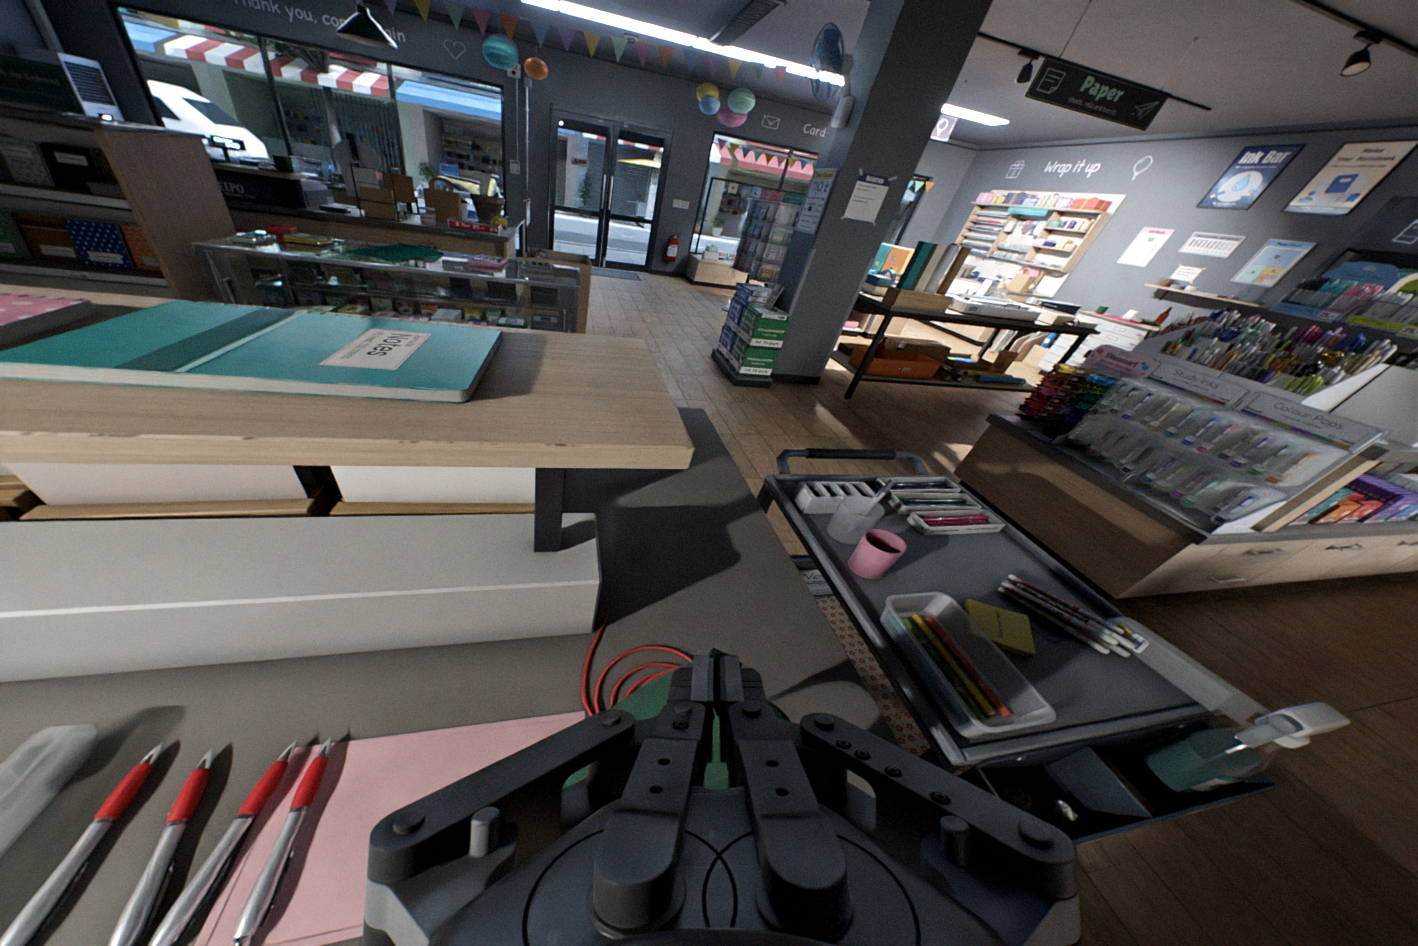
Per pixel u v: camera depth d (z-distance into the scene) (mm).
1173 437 1791
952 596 715
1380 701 1669
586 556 485
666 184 6726
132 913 283
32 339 281
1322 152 3934
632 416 314
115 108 5093
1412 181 3509
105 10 4720
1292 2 2414
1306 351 1603
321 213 2921
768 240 4791
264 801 341
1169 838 1152
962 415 3731
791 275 3351
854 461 2714
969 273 6653
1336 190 3849
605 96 5936
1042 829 89
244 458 234
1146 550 1717
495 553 469
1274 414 1539
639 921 71
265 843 326
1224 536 1563
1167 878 1074
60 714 376
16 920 274
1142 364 1957
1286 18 2561
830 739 120
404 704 422
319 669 438
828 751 118
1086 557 1907
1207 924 1009
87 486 484
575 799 119
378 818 347
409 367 304
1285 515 1577
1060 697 581
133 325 296
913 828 100
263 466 513
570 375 361
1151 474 1761
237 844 324
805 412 3271
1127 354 2010
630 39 4698
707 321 5238
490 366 352
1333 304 1672
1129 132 5162
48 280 1765
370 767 375
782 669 515
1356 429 1380
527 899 76
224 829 330
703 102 5368
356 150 4394
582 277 3590
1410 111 3437
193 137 1705
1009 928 77
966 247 3004
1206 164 4645
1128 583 1765
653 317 5018
